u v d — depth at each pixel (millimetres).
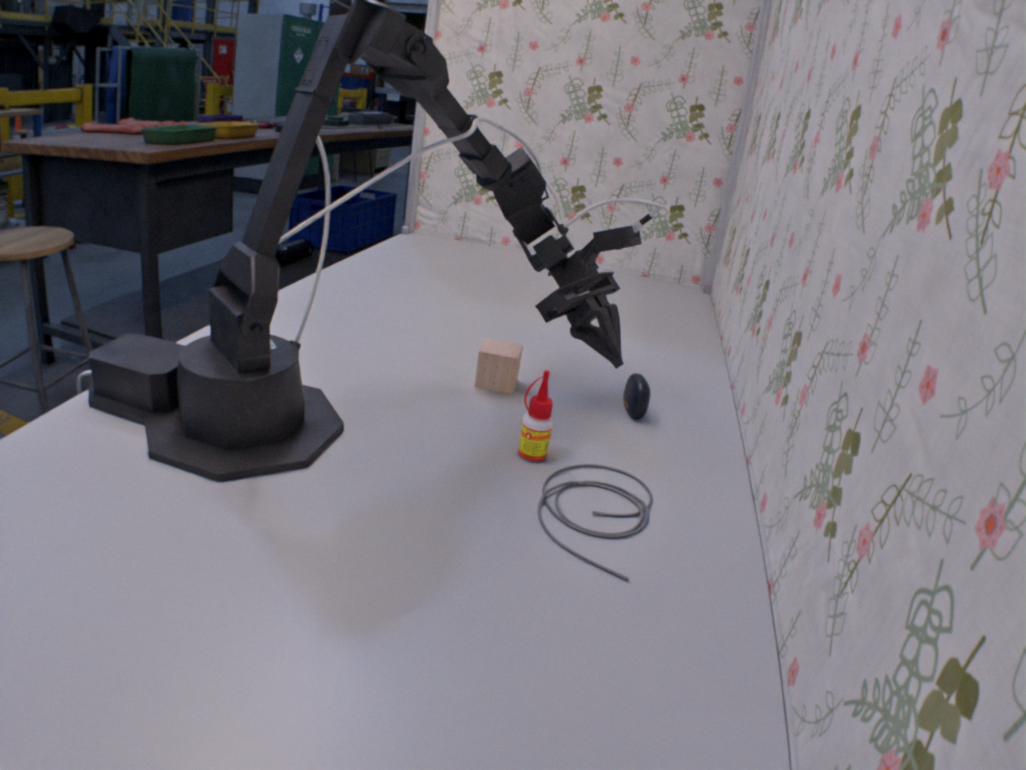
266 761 328
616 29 1318
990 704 197
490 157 716
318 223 3510
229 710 355
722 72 1303
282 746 340
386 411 740
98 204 1983
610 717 397
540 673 427
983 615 221
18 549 430
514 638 454
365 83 17304
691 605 509
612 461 708
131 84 5486
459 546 542
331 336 918
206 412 589
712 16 1261
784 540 531
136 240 1991
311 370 808
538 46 1368
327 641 424
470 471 651
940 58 354
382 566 504
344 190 4027
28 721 305
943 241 334
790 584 485
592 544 569
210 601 435
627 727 391
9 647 348
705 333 1182
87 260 3542
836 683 345
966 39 316
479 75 1421
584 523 597
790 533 520
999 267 266
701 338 1151
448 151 1505
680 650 461
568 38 1348
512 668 428
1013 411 236
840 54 617
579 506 621
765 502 624
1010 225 258
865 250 474
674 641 469
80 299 2960
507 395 823
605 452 725
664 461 724
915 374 347
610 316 808
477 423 745
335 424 677
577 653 448
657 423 810
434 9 1364
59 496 499
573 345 1021
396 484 611
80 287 3114
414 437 696
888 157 445
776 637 481
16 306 2766
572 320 812
